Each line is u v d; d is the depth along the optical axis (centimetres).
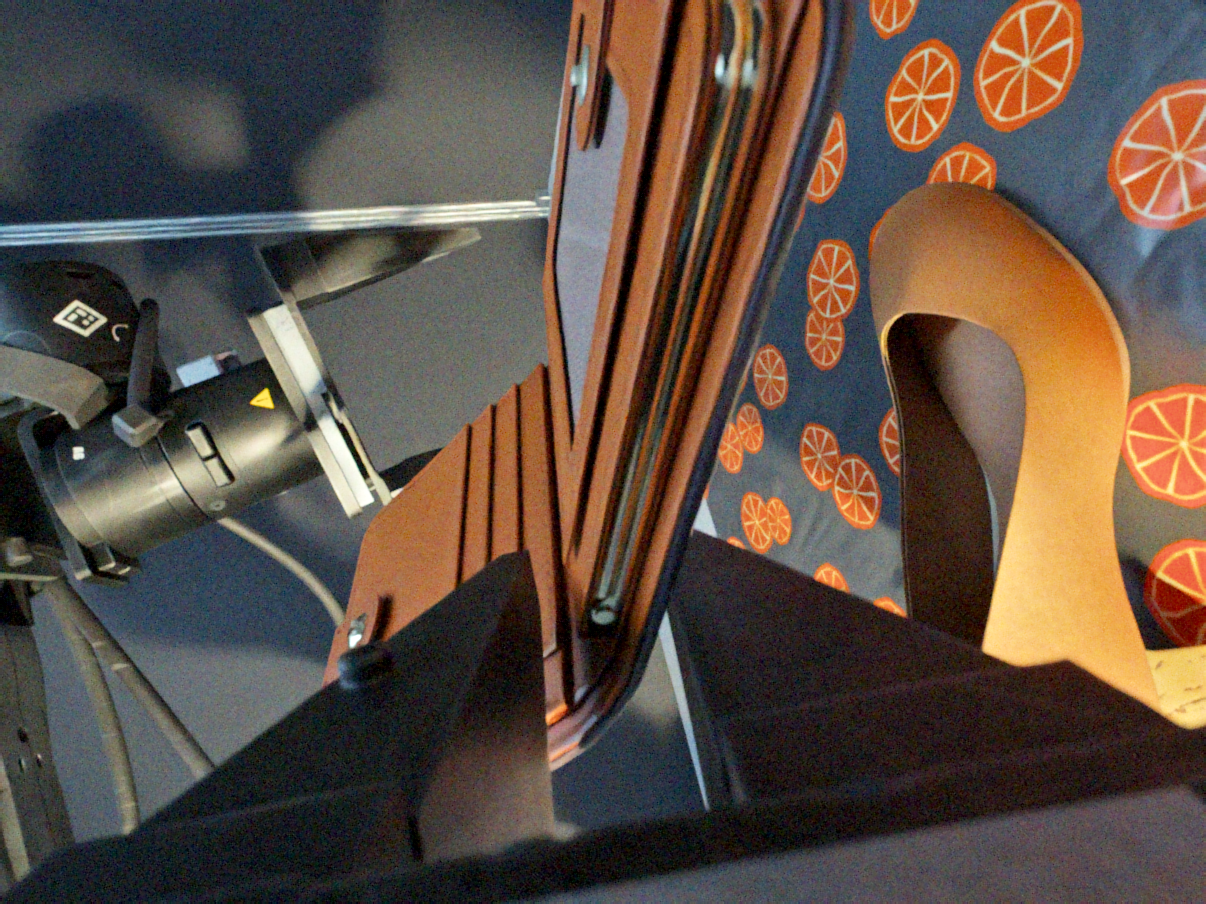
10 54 66.1
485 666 7.7
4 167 76.3
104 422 29.5
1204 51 20.3
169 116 75.3
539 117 87.0
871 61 33.2
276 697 69.8
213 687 69.1
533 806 8.7
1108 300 24.0
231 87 74.0
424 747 5.9
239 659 70.5
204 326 84.3
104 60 68.5
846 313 37.7
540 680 10.9
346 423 33.6
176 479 29.2
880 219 34.1
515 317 93.4
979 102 27.8
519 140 89.6
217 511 31.0
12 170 76.9
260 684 70.0
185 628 70.7
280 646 71.7
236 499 31.1
